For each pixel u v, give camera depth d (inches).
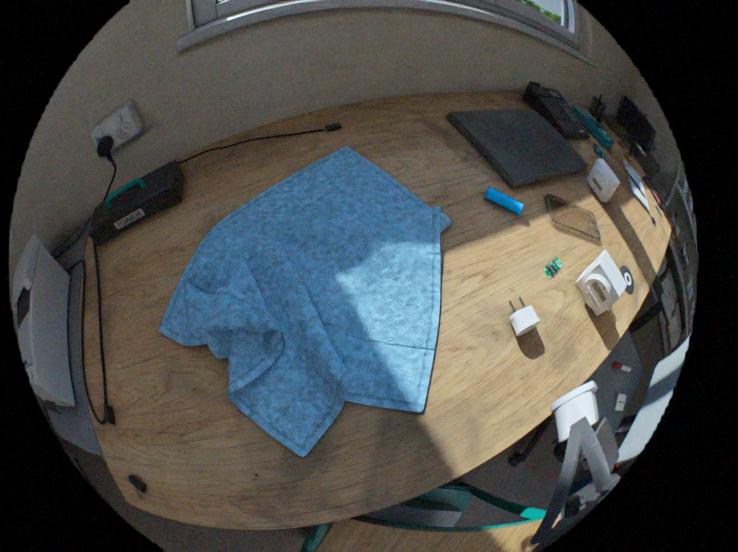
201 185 19.47
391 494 10.10
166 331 13.90
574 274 15.46
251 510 9.30
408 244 15.81
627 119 31.60
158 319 14.38
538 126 22.44
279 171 19.71
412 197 18.13
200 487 9.62
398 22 18.09
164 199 17.61
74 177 15.72
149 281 15.61
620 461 9.11
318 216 17.46
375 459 11.12
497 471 31.20
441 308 14.74
